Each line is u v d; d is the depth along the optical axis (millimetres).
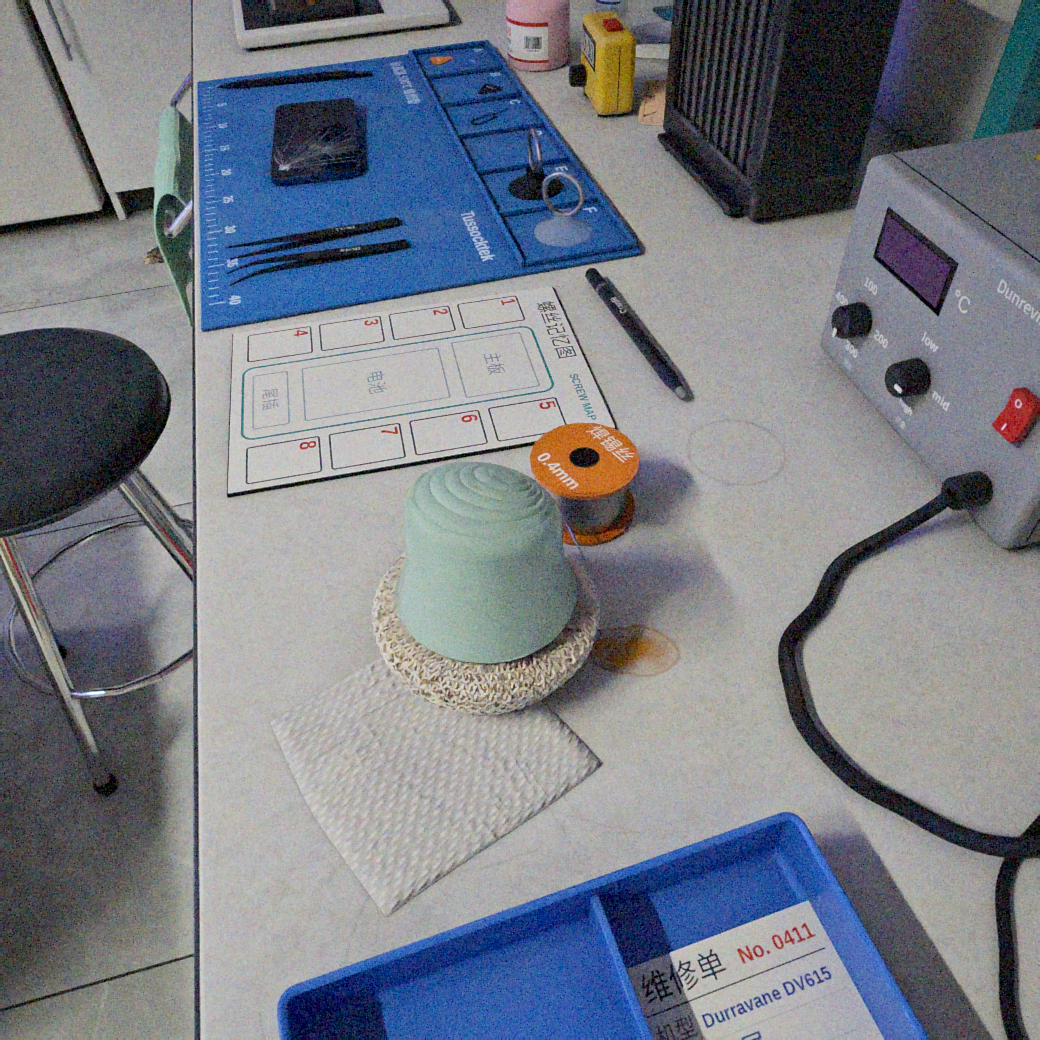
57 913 1055
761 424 460
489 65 823
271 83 818
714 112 625
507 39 830
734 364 498
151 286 2070
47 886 1078
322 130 720
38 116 2071
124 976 1002
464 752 332
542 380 490
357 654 366
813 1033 258
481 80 810
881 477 429
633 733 336
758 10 538
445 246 596
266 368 507
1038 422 345
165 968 1007
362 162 695
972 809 310
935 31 644
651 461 443
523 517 296
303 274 577
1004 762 322
